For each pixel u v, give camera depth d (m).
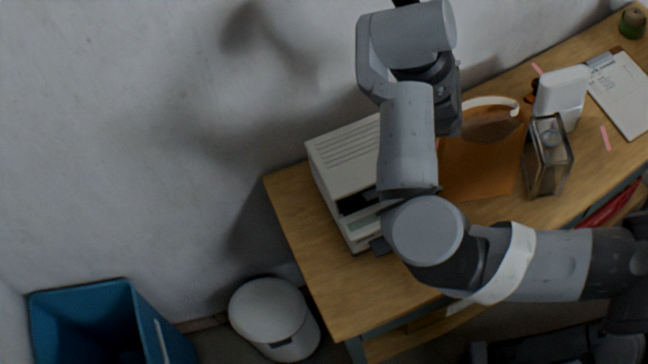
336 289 0.936
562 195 1.010
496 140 0.982
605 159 1.054
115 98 0.969
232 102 1.082
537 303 1.481
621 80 1.239
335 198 0.959
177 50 0.967
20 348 0.981
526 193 1.041
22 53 0.841
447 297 0.966
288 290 1.394
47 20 0.832
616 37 1.385
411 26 0.618
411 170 0.536
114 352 1.482
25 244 1.090
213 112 1.078
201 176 1.168
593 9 1.433
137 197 1.133
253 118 1.128
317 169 1.027
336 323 0.868
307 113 1.181
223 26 0.978
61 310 1.261
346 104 1.212
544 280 0.415
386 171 0.548
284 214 1.116
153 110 1.018
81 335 1.338
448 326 1.351
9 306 1.086
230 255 1.394
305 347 1.404
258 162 1.210
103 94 0.954
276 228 1.391
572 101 1.090
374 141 1.061
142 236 1.217
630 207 1.524
